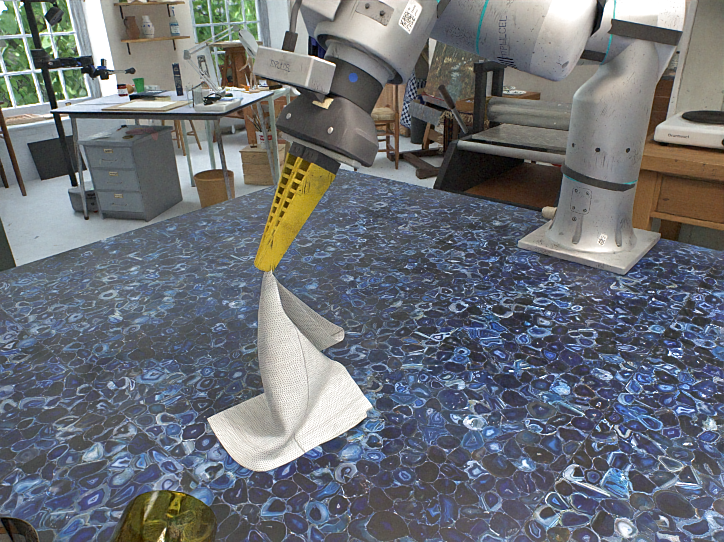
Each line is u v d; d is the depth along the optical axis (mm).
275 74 484
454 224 1168
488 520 505
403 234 1126
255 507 526
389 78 542
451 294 893
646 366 706
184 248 1094
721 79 1883
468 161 2093
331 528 503
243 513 520
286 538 495
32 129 4706
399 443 596
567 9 515
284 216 527
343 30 482
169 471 570
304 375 585
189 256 1059
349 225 1180
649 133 4052
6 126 4180
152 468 574
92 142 3586
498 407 644
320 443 597
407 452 584
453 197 1326
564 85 4724
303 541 491
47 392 694
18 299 921
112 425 636
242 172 4838
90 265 1035
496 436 602
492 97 2089
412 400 660
